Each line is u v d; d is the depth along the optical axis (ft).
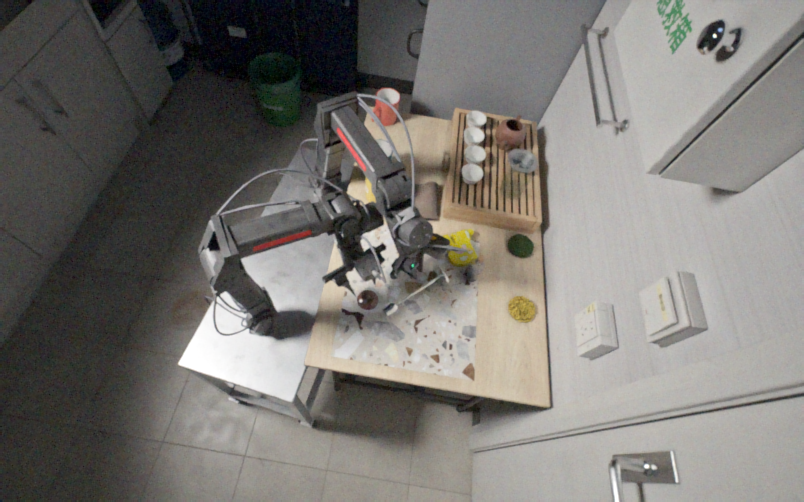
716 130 1.501
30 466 4.528
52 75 4.926
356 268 2.830
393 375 3.085
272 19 6.778
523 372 3.187
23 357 5.082
